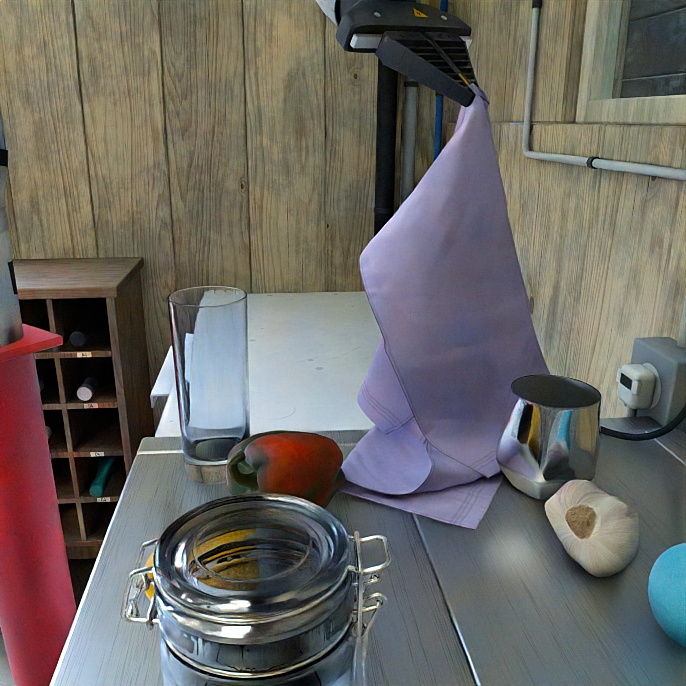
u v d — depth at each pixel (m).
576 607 0.415
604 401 0.879
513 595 0.427
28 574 0.903
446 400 0.574
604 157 0.858
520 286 0.566
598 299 0.888
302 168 1.609
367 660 0.323
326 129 1.586
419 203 0.512
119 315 1.398
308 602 0.278
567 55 0.951
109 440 1.514
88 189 1.571
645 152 0.762
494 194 0.524
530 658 0.375
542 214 1.063
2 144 0.772
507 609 0.414
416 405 0.563
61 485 1.547
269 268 1.682
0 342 0.810
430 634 0.394
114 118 1.525
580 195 0.930
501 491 0.550
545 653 0.378
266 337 1.261
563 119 0.979
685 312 0.671
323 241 1.674
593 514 0.439
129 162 1.561
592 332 0.908
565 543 0.452
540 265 1.078
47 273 1.446
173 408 0.945
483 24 1.313
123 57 1.484
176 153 1.566
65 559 0.962
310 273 1.698
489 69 1.289
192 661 0.282
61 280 1.382
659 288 0.744
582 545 0.439
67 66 1.477
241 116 1.554
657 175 0.713
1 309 0.803
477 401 0.589
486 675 0.363
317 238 1.670
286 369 1.099
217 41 1.494
